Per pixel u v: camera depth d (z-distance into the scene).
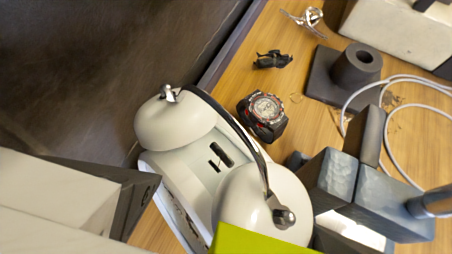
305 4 0.552
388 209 0.211
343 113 0.397
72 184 0.062
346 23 0.476
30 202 0.052
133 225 0.102
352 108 0.413
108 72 0.177
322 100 0.420
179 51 0.277
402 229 0.209
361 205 0.211
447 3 0.432
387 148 0.394
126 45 0.182
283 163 0.365
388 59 0.499
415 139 0.414
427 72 0.494
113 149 0.234
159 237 0.300
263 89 0.426
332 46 0.497
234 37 0.406
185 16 0.253
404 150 0.401
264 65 0.427
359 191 0.216
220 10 0.347
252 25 0.488
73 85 0.151
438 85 0.476
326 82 0.432
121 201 0.073
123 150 0.255
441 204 0.182
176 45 0.263
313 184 0.220
